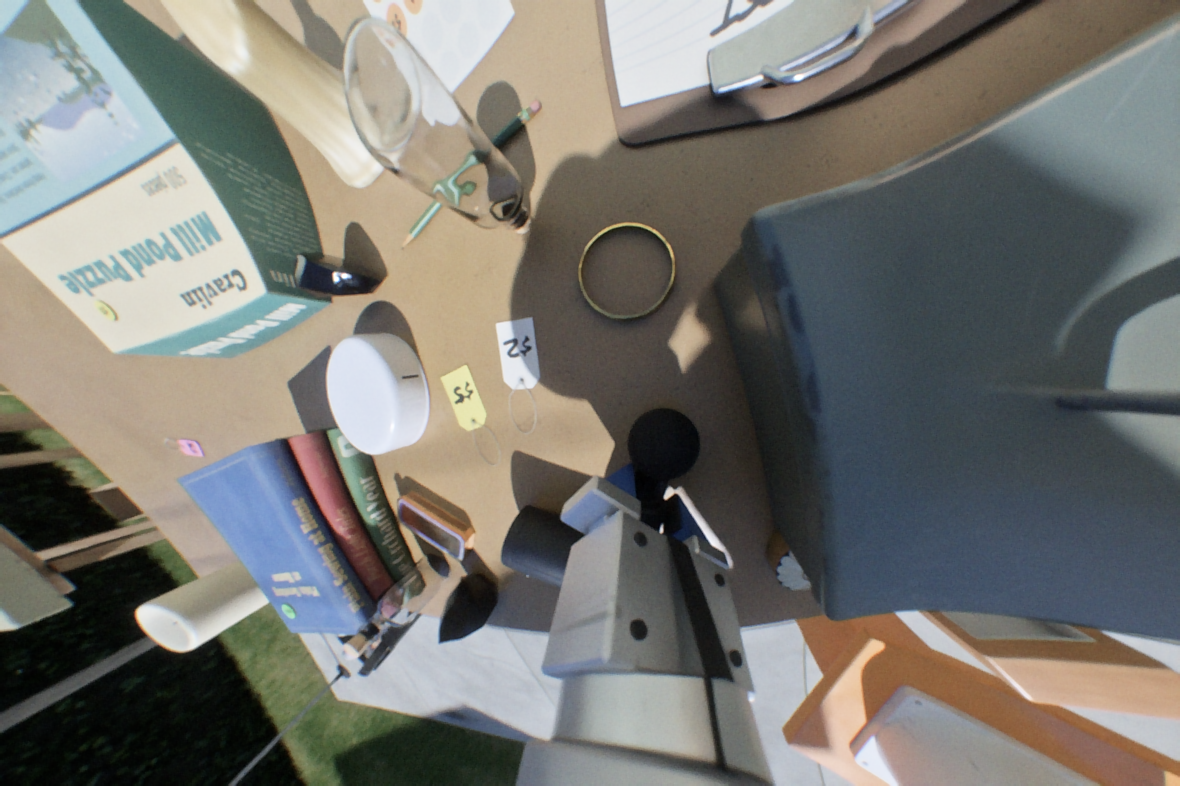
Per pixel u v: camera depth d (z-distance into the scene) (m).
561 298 0.166
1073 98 0.051
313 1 0.157
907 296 0.063
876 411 0.071
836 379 0.073
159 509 0.402
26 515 2.144
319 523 0.177
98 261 0.190
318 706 2.405
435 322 0.188
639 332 0.161
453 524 0.214
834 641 0.265
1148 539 0.064
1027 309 0.058
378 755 2.374
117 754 2.261
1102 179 0.053
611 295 0.160
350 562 0.190
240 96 0.172
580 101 0.137
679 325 0.156
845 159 0.116
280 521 0.164
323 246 0.200
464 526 0.217
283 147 0.184
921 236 0.059
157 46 0.152
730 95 0.118
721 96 0.117
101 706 2.240
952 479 0.069
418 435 0.209
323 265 0.152
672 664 0.062
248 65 0.124
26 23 0.148
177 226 0.165
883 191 0.059
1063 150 0.052
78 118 0.157
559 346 0.173
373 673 2.038
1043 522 0.067
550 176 0.151
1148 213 0.053
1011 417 0.063
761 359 0.111
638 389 0.168
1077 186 0.053
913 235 0.059
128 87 0.144
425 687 1.857
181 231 0.165
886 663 0.191
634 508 0.116
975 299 0.059
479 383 0.190
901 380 0.068
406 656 1.790
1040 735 0.178
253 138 0.171
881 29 0.103
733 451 0.164
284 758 2.846
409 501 0.215
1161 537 0.064
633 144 0.136
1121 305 0.056
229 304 0.173
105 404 0.347
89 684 2.215
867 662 0.195
